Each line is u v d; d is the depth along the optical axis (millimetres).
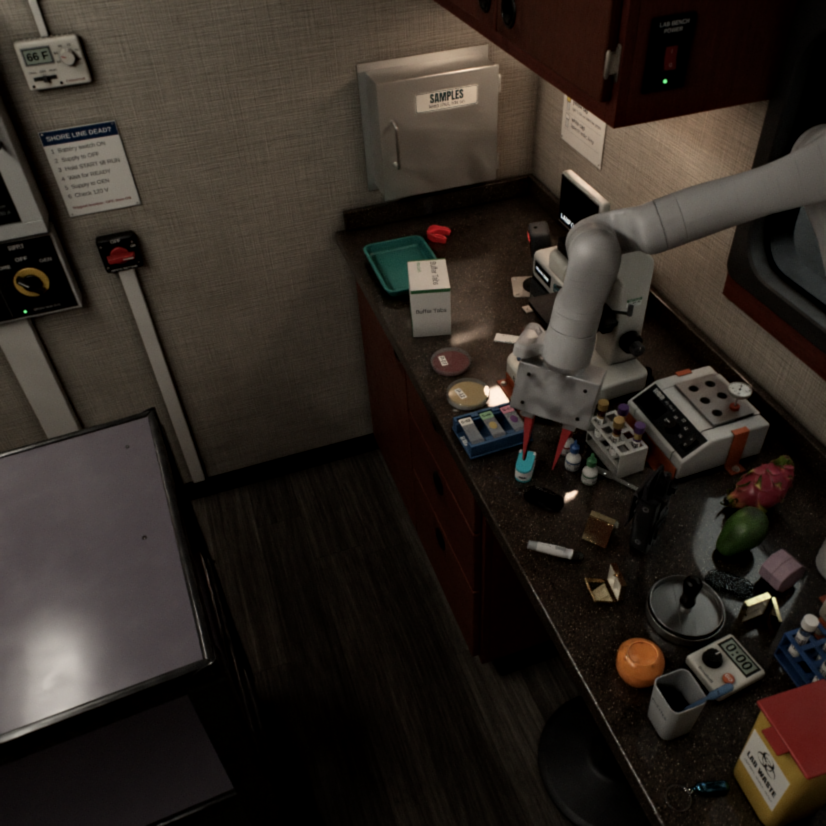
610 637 1199
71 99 1751
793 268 1450
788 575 1211
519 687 2102
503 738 1999
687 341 1710
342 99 1960
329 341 2429
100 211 1927
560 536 1349
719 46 1209
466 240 2121
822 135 930
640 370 1597
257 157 1980
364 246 2117
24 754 978
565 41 1271
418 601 2318
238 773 1214
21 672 1022
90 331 2130
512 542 1343
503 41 1536
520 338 1134
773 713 909
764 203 960
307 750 1994
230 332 2285
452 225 2186
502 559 1761
